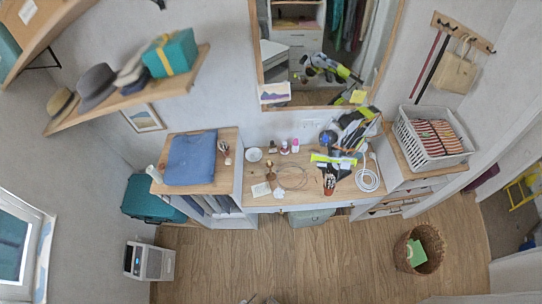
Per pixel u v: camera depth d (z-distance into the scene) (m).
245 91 0.827
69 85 0.591
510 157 0.910
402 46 0.588
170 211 1.119
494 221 1.258
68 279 0.497
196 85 0.774
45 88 0.461
